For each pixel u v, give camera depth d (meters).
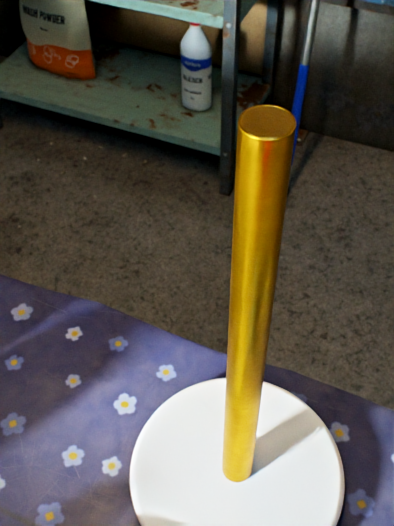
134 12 1.912
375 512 0.479
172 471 0.486
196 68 1.693
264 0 1.722
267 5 1.704
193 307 1.556
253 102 1.820
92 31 2.023
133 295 1.582
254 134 0.243
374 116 1.859
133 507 0.484
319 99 1.892
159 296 1.579
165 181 1.849
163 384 0.552
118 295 1.583
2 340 0.583
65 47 1.818
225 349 1.478
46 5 1.755
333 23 1.711
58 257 1.666
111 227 1.733
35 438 0.521
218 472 0.485
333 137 1.968
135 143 1.961
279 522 0.461
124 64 1.953
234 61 1.488
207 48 1.657
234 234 0.291
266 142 0.242
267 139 0.241
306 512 0.465
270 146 0.244
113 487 0.494
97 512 0.482
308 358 1.459
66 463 0.507
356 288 1.588
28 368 0.564
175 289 1.593
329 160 1.899
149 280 1.613
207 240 1.698
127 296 1.581
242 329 0.334
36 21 1.798
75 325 0.593
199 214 1.761
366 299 1.565
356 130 1.916
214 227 1.728
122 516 0.480
